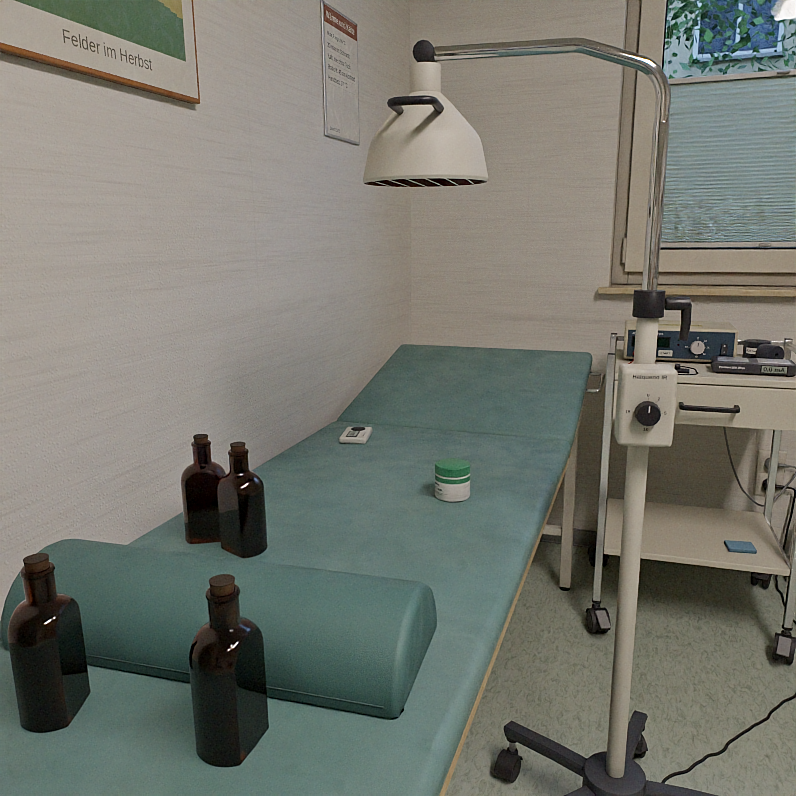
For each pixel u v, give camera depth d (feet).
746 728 5.243
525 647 6.295
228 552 3.598
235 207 4.747
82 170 3.467
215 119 4.468
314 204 5.837
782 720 5.323
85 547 2.937
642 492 3.727
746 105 7.106
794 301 7.010
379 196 7.187
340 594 2.544
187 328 4.344
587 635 6.471
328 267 6.172
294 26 5.326
